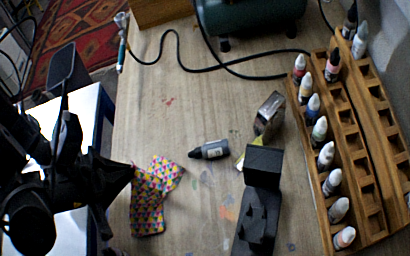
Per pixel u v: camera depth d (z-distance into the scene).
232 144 0.500
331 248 0.348
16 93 2.006
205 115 0.542
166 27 0.702
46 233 0.233
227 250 0.411
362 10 0.524
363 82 0.364
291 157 0.462
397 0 0.354
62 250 0.438
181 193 0.475
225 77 0.577
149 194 0.416
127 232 0.457
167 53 0.651
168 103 0.575
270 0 0.530
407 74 0.392
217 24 0.560
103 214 0.317
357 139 0.383
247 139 0.498
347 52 0.404
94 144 0.556
